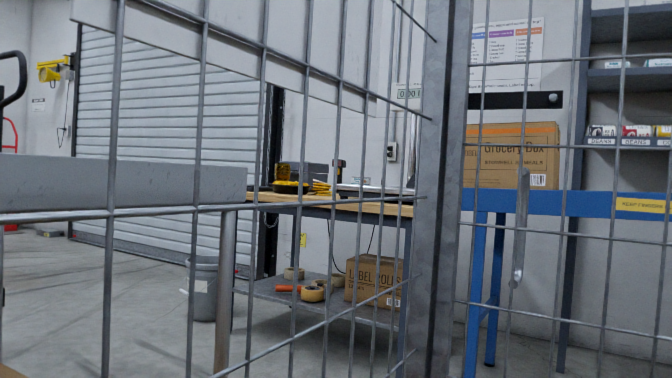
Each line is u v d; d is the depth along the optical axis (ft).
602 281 7.547
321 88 1.143
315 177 8.310
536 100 1.801
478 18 8.594
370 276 6.796
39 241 14.263
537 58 8.058
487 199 5.335
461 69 1.848
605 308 1.605
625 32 1.575
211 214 11.829
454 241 1.862
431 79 1.888
